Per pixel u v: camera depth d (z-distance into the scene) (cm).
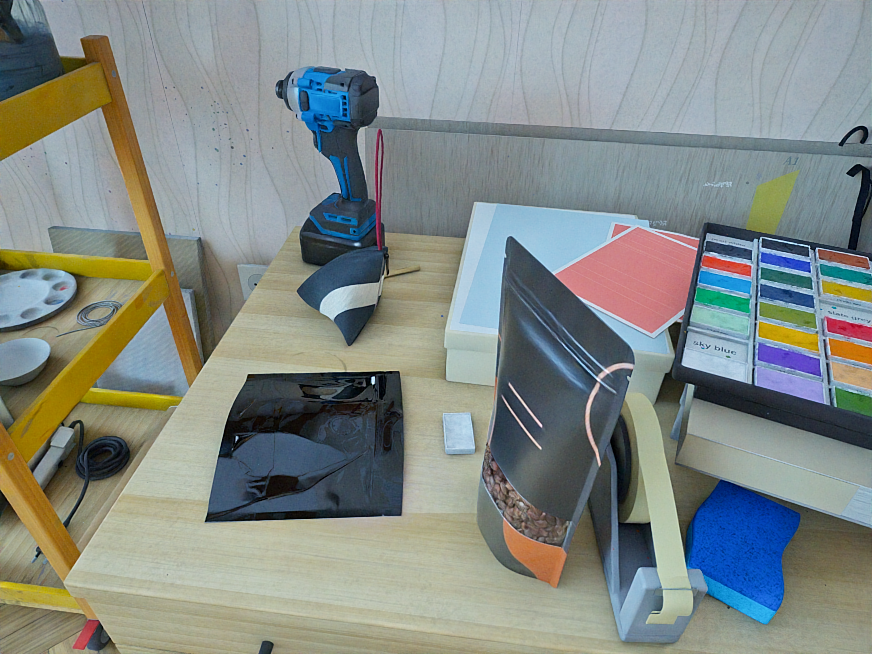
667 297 66.3
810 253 61.4
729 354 49.2
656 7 82.1
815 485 42.5
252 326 72.5
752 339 50.2
